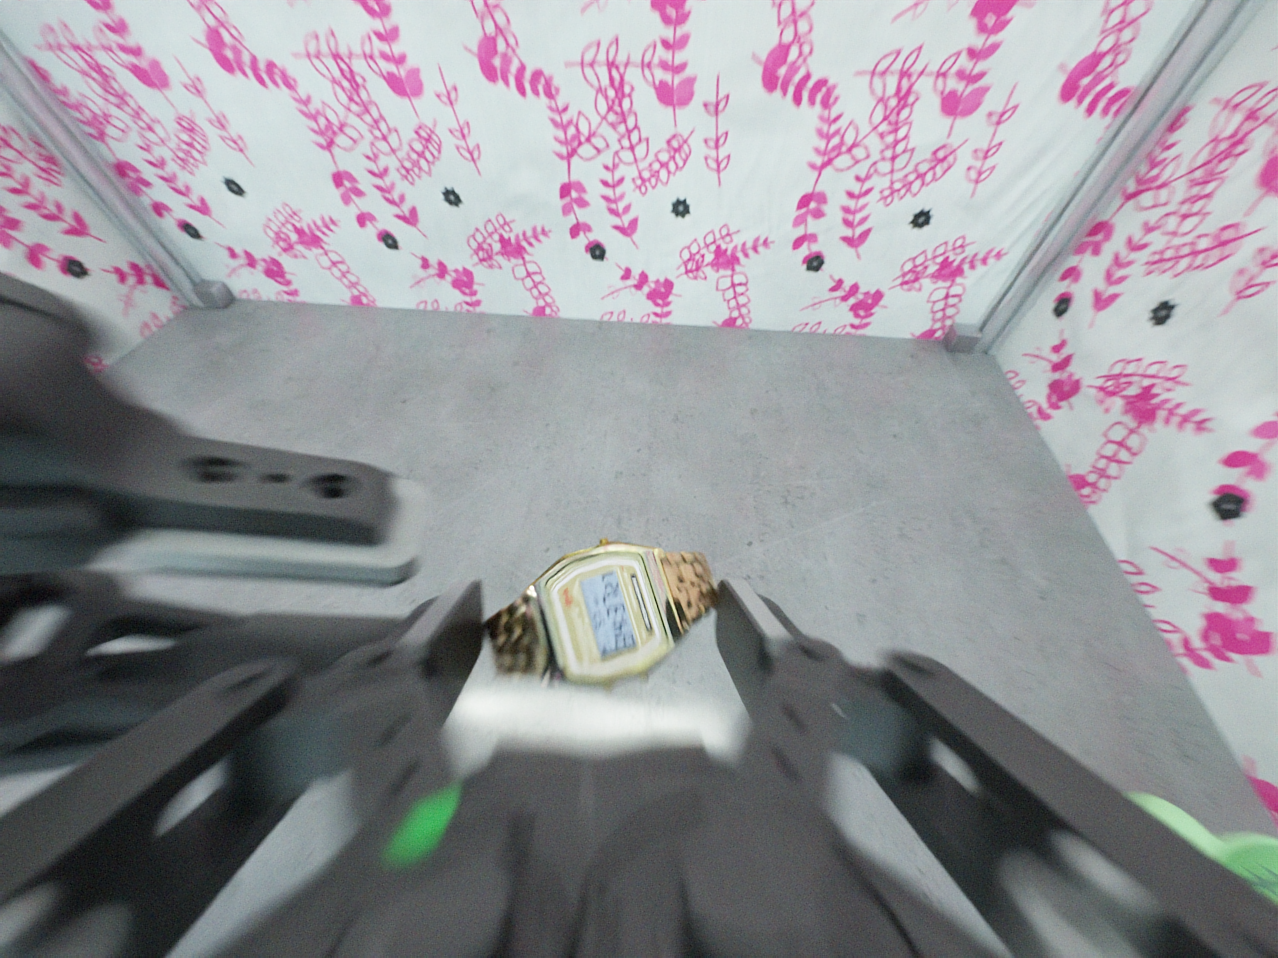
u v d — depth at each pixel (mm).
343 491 80
